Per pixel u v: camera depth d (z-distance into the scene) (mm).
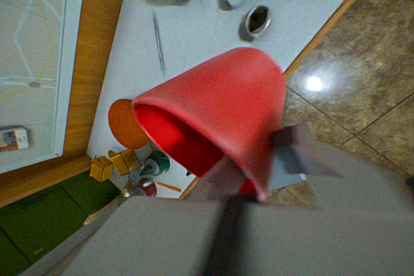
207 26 236
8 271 790
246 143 50
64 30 232
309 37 196
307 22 192
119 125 329
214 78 62
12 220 932
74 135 384
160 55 274
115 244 56
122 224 67
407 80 737
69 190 1234
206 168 139
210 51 245
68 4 217
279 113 82
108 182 1479
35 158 334
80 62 283
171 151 134
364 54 764
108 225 77
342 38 775
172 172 358
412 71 723
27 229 940
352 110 848
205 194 57
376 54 749
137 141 332
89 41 272
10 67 211
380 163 874
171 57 273
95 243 69
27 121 273
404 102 764
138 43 288
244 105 58
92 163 405
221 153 143
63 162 405
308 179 860
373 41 739
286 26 201
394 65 738
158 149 352
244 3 210
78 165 422
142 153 376
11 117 249
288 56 210
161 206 58
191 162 141
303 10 190
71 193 1226
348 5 175
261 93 69
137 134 342
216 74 65
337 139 915
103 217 1393
